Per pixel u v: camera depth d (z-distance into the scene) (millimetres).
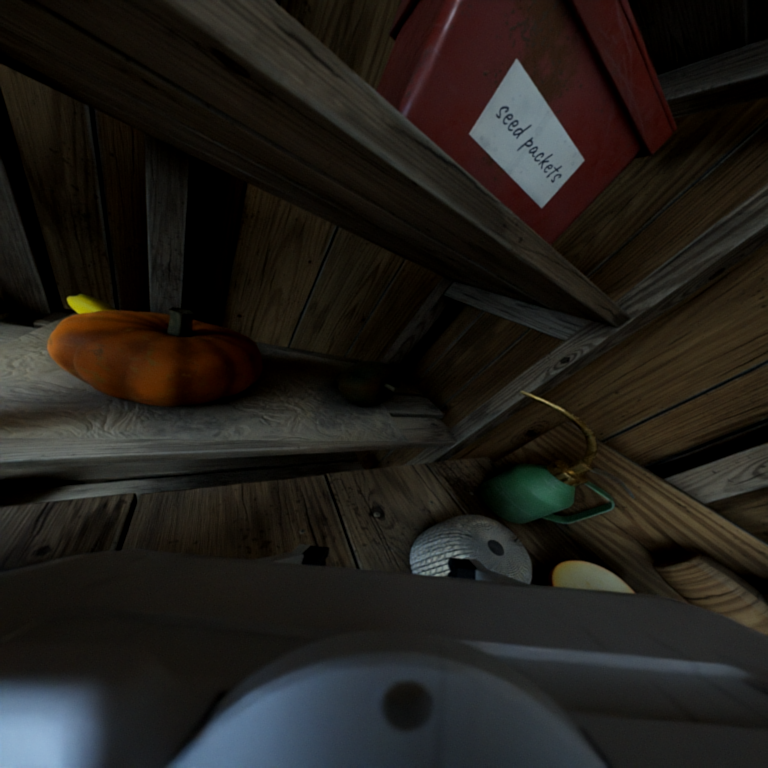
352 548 211
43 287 322
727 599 190
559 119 162
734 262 245
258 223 404
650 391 334
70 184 316
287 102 92
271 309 525
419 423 442
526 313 375
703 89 258
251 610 61
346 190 174
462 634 58
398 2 283
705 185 319
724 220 233
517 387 367
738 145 304
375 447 346
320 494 244
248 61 78
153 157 286
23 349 266
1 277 303
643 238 360
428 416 498
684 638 64
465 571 116
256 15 72
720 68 251
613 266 384
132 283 417
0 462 173
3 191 253
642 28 264
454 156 163
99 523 164
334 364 542
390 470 313
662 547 256
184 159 294
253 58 78
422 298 618
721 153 312
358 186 154
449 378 614
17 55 169
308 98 87
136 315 247
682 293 262
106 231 360
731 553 223
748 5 217
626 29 137
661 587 253
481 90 143
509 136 162
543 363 343
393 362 647
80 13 88
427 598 73
